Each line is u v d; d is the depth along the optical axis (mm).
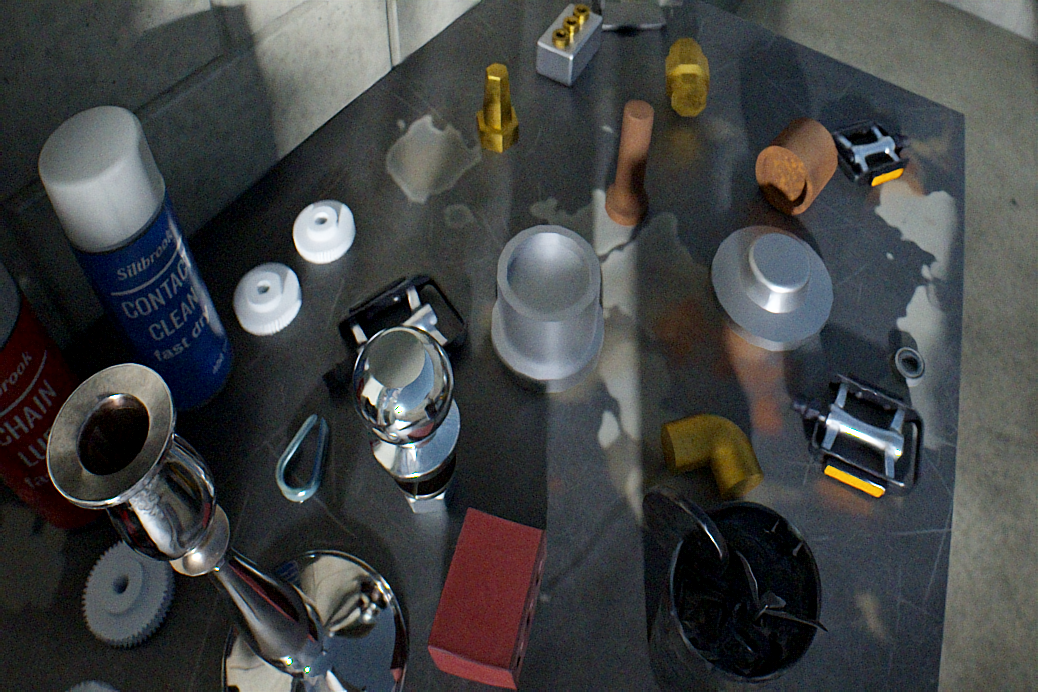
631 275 538
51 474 110
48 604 205
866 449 449
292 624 206
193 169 423
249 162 484
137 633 214
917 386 504
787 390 480
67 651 194
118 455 137
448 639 252
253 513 296
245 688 217
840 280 585
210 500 154
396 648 265
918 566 378
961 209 702
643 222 589
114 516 125
